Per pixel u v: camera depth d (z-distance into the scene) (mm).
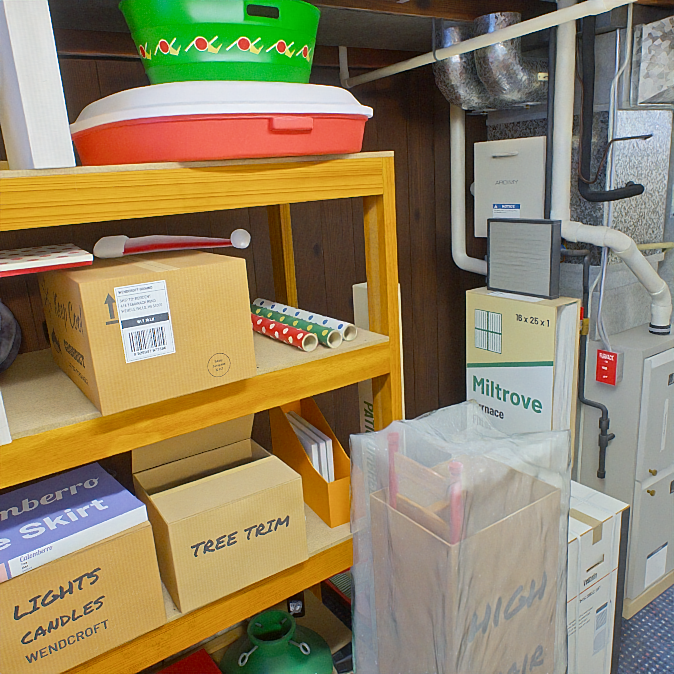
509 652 1605
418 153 3177
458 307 3561
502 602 1543
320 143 1332
